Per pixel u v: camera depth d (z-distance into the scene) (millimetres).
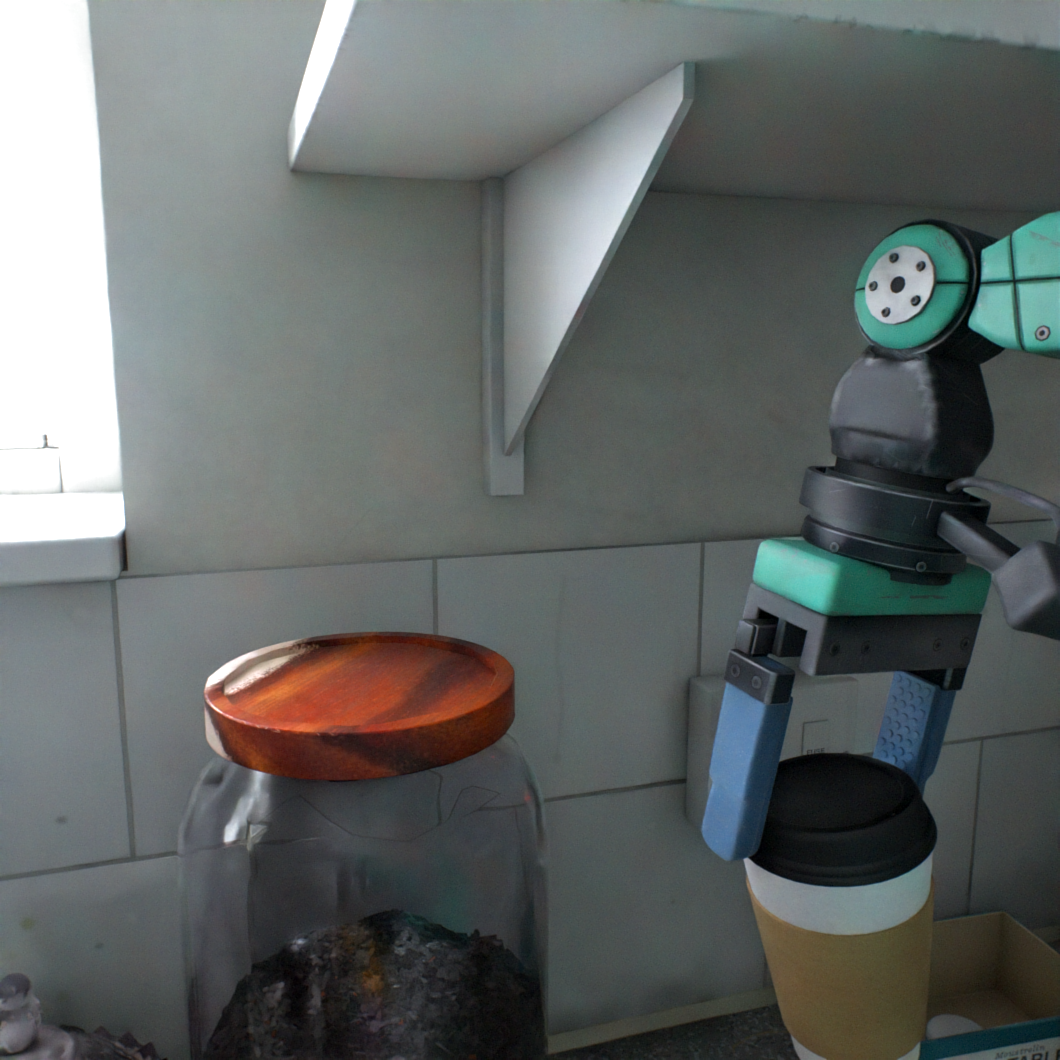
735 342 515
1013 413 578
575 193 361
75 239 529
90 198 528
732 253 506
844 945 305
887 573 296
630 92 306
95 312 538
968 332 284
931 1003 574
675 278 499
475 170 431
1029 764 617
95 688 439
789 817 316
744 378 520
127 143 414
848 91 305
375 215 449
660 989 559
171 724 451
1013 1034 479
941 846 606
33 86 512
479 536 490
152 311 427
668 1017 560
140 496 438
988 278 272
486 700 350
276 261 440
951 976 577
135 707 445
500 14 237
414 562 474
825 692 515
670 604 520
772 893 315
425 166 422
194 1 413
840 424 312
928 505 285
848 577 287
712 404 517
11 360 556
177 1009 475
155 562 445
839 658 295
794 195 498
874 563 295
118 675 441
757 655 306
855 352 538
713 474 524
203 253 430
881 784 325
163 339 431
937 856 606
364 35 252
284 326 445
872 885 297
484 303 464
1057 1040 486
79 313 536
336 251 447
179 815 459
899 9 248
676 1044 543
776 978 334
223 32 418
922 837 305
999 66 279
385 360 462
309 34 428
